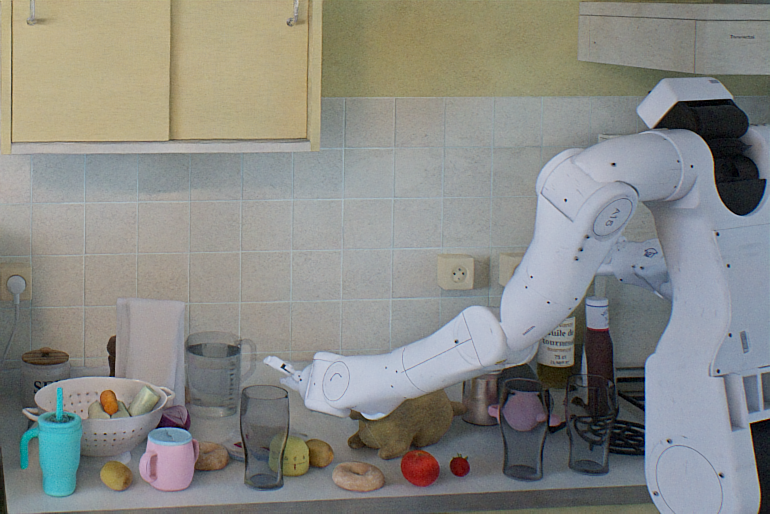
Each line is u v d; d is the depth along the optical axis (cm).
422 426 229.4
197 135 237.3
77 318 262.0
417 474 210.2
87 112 232.4
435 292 271.9
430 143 270.2
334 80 266.8
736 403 172.8
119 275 262.8
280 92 239.0
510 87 271.9
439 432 231.6
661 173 171.0
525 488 212.3
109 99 232.8
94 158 260.9
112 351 251.1
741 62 227.9
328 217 268.0
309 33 238.8
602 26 262.9
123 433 222.3
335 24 266.2
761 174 182.5
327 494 209.1
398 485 213.2
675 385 177.1
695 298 179.5
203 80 237.0
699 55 228.7
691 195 174.7
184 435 211.5
